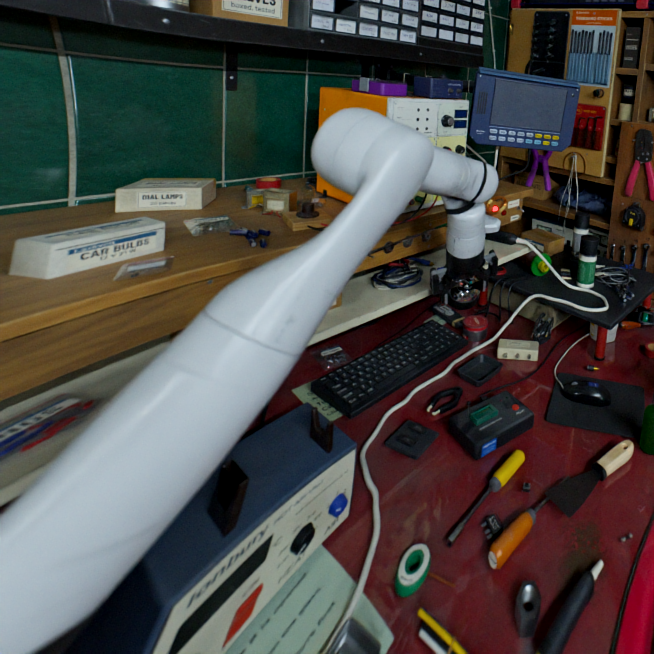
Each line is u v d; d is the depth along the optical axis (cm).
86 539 33.7
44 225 81.9
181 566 59.4
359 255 45.0
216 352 36.4
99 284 62.8
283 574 66.0
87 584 34.5
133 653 58.3
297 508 64.9
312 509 66.8
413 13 128.3
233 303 38.2
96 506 33.7
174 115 97.7
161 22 81.4
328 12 110.0
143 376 36.3
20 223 83.0
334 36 108.7
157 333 65.6
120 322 62.8
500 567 66.9
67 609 34.4
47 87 86.8
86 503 33.6
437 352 114.5
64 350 60.8
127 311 62.9
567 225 187.7
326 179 48.0
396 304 94.7
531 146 122.7
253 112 110.9
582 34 163.2
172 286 64.6
